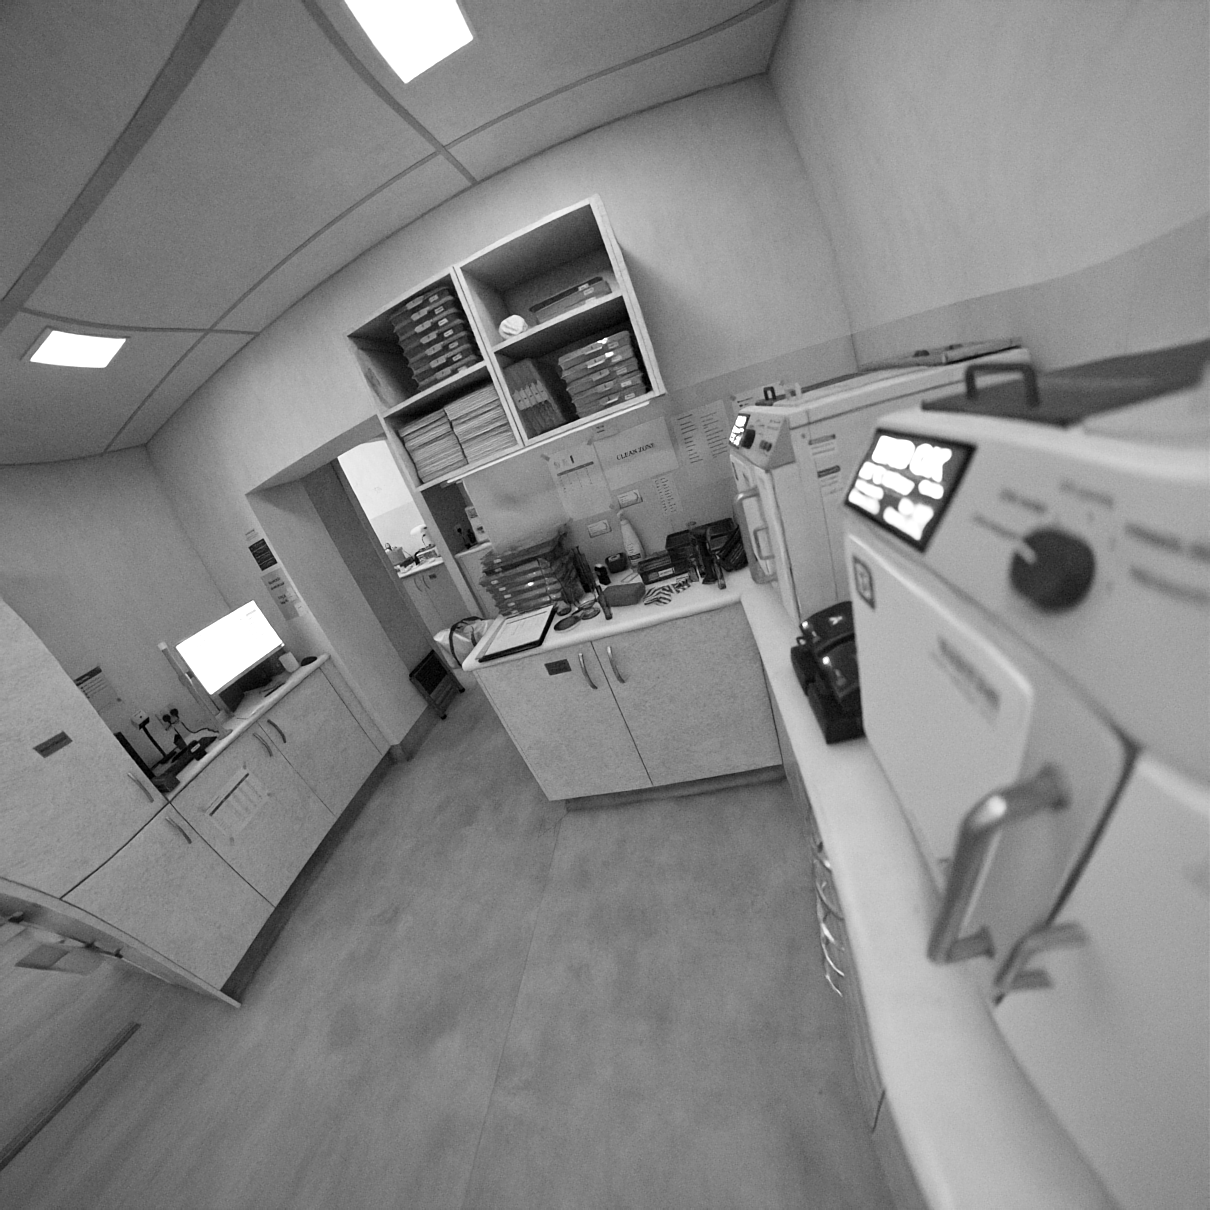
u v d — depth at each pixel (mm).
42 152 599
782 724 1077
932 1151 220
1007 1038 217
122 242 754
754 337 1423
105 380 1167
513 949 1300
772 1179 586
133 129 597
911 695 353
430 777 2374
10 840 880
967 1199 208
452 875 1677
